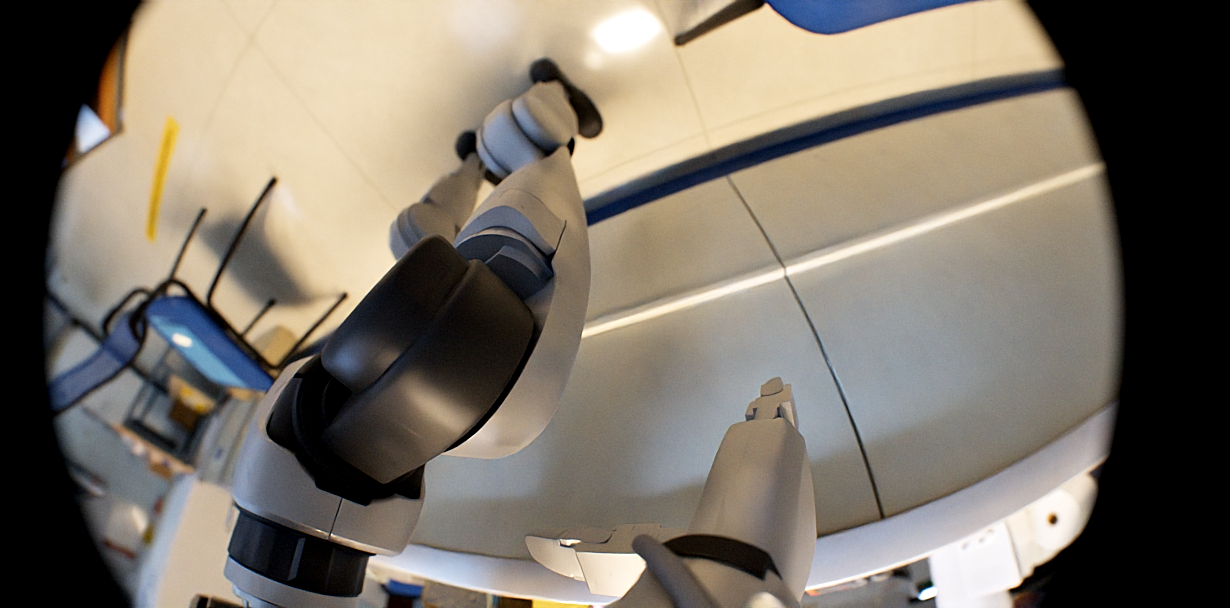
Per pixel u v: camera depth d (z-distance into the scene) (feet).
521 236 0.680
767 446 0.388
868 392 0.879
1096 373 0.361
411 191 2.593
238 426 4.244
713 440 1.063
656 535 0.412
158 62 1.201
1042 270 0.637
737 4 0.816
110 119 1.213
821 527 0.726
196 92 1.560
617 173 2.479
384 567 1.642
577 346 0.642
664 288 1.564
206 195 2.372
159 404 7.540
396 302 0.384
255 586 0.303
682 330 1.418
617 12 1.615
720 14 0.970
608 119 2.164
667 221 1.884
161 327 1.764
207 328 1.788
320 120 2.036
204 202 2.432
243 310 3.867
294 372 0.515
